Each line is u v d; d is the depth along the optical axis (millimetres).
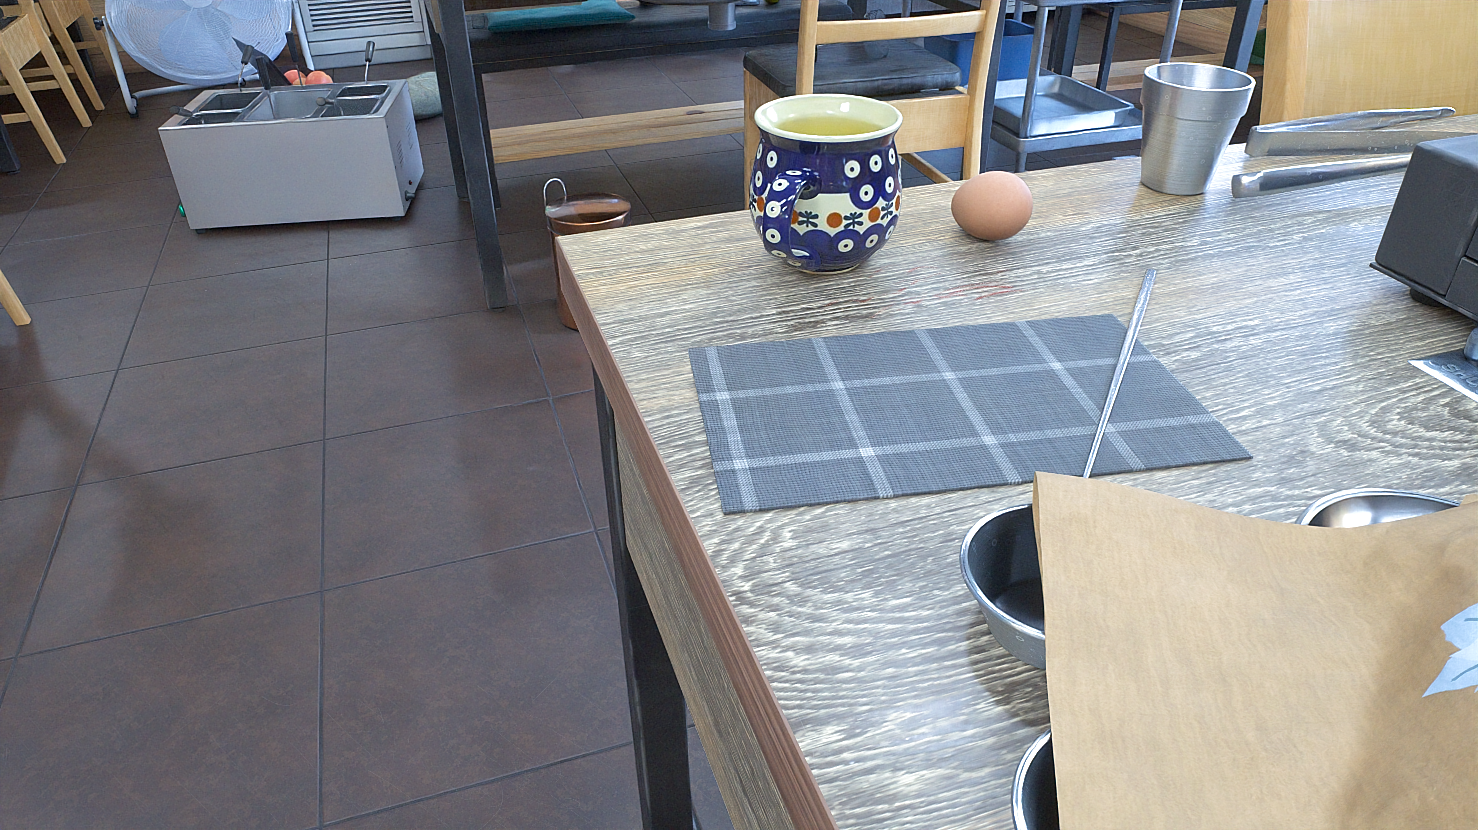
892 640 342
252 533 1502
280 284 2231
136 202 2679
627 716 1208
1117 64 3260
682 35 2493
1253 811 247
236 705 1224
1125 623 306
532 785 1126
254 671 1270
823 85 2073
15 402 1824
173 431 1737
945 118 2121
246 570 1432
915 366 492
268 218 2473
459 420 1757
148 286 2233
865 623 349
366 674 1266
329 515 1537
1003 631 323
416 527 1511
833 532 390
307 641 1314
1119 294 561
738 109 2853
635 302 558
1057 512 342
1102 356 498
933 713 316
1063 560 326
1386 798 228
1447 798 214
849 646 340
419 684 1252
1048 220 652
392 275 2261
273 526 1516
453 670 1271
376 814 1094
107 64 3832
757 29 2551
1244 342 514
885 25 1921
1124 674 290
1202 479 416
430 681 1256
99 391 1853
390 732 1189
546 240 2416
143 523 1524
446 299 2156
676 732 868
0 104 3548
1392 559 322
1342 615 308
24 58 2967
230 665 1279
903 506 403
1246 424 450
